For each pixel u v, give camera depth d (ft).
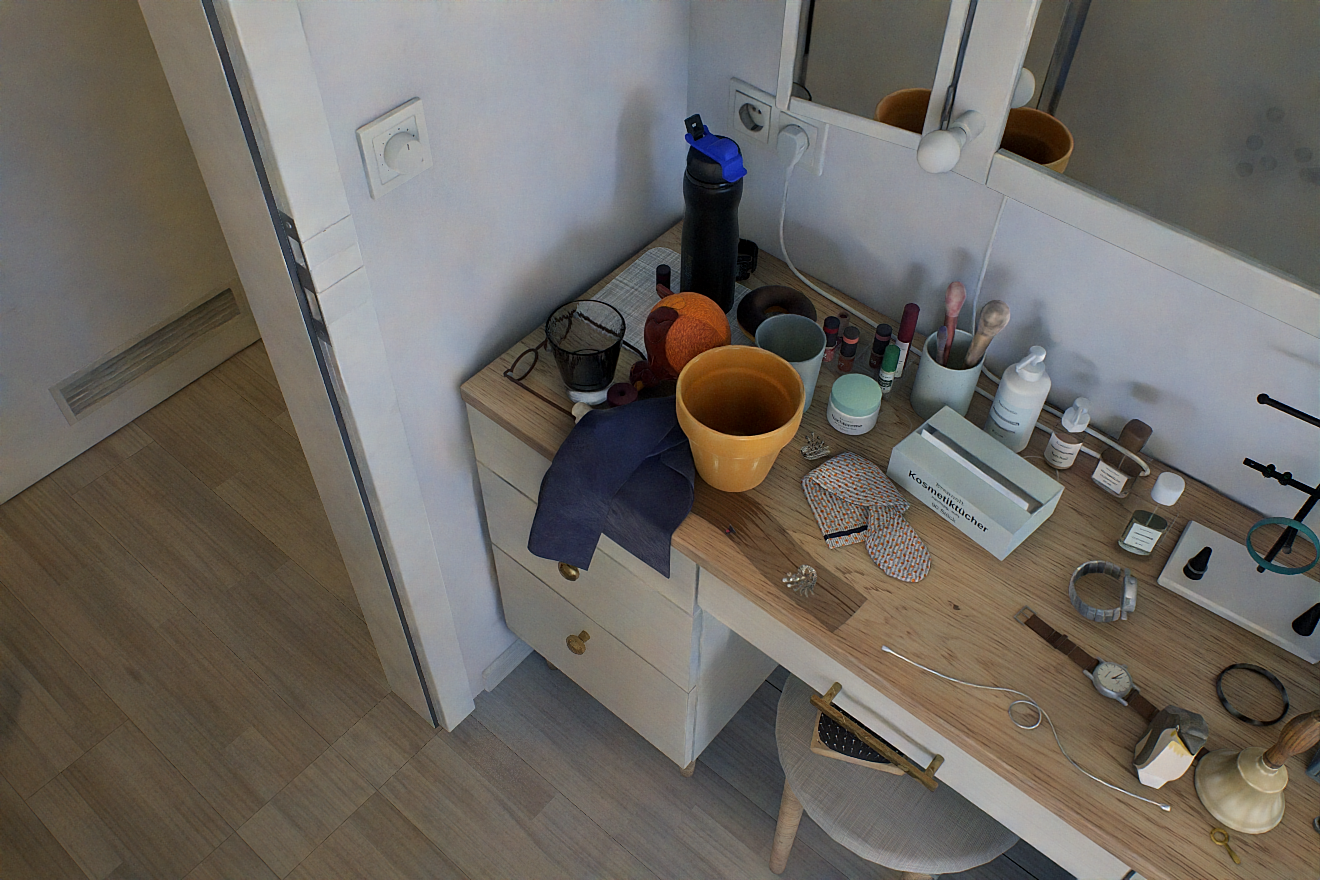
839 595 3.942
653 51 4.572
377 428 4.335
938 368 4.254
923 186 4.358
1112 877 3.530
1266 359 3.821
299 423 4.569
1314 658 3.753
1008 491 4.008
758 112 4.747
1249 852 3.363
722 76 4.719
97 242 6.782
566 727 6.252
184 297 7.492
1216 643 3.830
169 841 5.815
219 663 6.492
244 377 7.980
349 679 6.433
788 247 5.072
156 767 6.077
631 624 4.891
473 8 3.686
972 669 3.756
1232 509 4.206
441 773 6.070
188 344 7.731
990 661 3.777
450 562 5.387
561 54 4.141
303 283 3.736
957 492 4.040
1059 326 4.321
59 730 6.212
